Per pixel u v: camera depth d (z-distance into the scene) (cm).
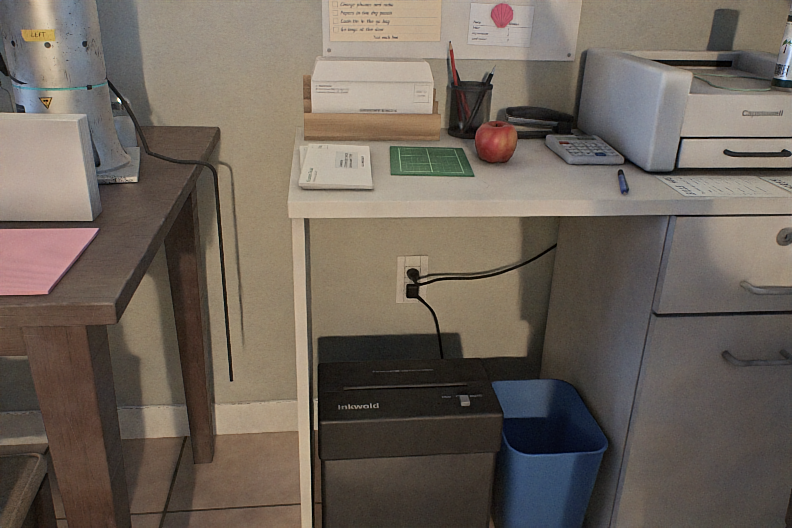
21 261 72.2
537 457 121.2
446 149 123.4
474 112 133.8
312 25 132.7
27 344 71.0
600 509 132.3
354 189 100.7
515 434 147.3
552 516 128.8
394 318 160.3
